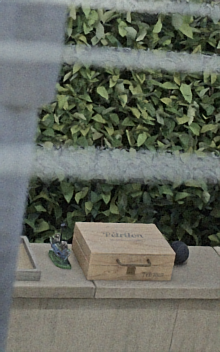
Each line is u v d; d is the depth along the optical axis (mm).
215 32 2926
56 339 2600
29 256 2613
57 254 2630
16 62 767
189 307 2652
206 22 3111
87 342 2624
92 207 2934
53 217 3110
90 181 3092
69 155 2891
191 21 2827
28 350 2594
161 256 2580
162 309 2636
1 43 771
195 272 2684
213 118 3030
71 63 2854
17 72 769
